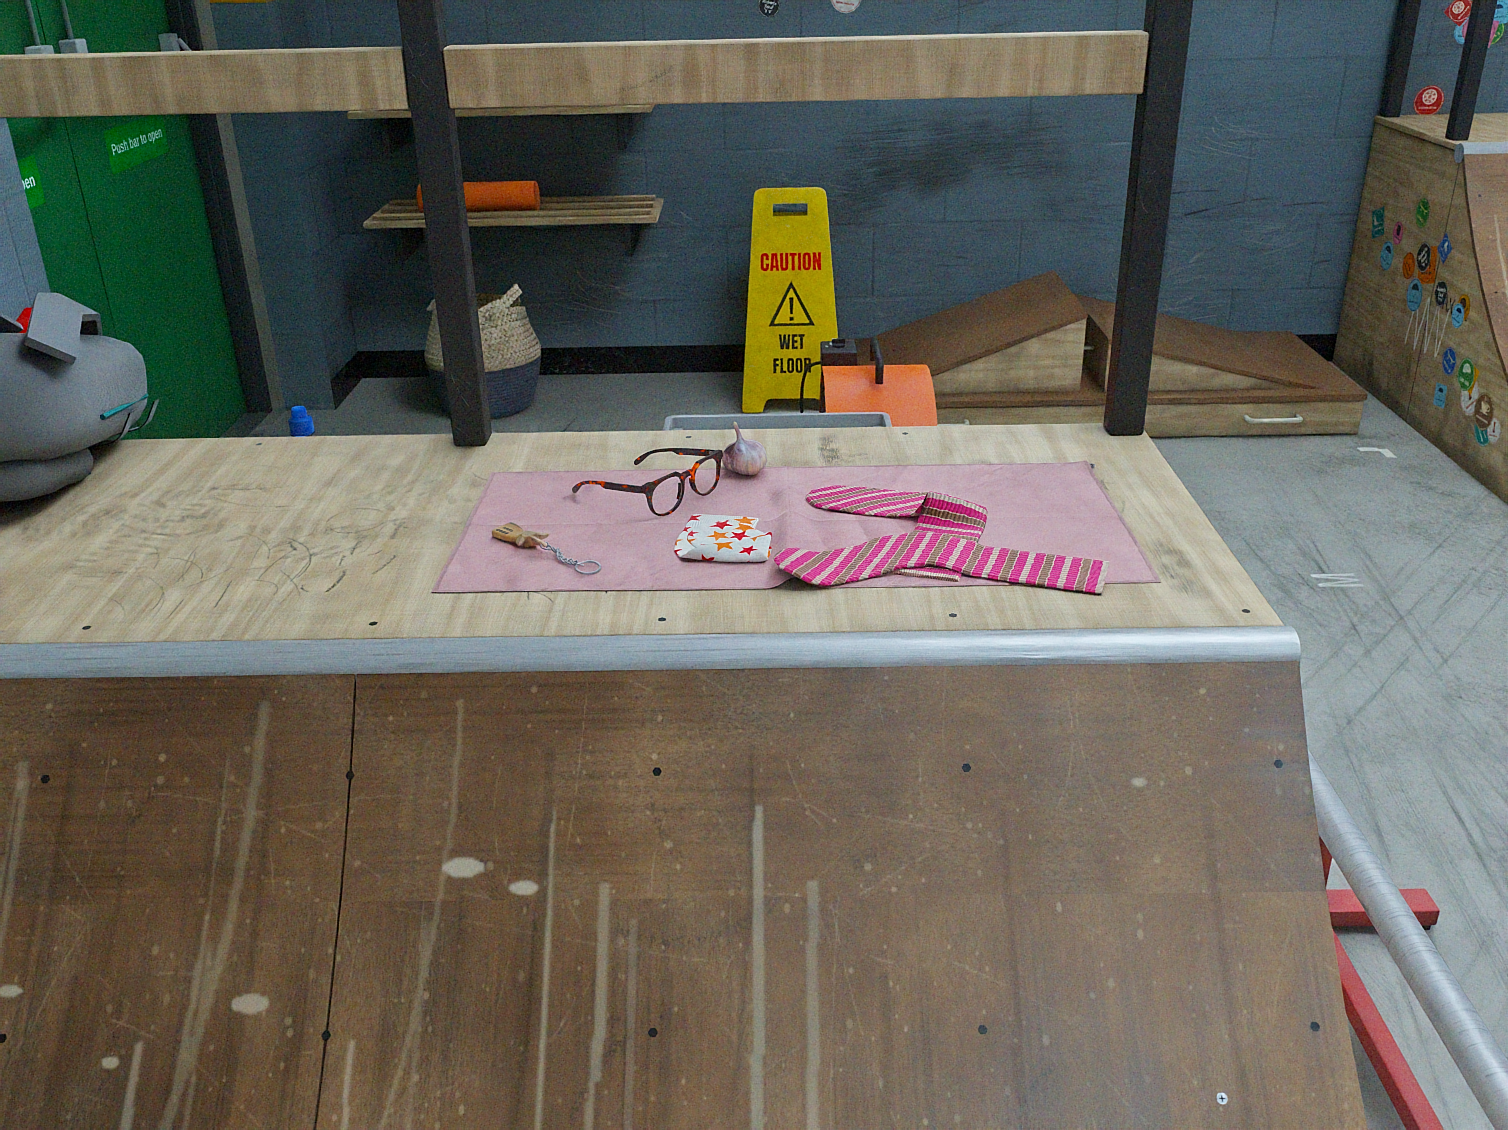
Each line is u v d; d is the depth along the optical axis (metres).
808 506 1.569
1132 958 1.191
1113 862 1.221
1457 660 2.581
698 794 1.247
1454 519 3.159
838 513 1.553
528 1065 1.168
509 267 4.134
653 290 4.162
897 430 1.796
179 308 3.553
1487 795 2.195
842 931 1.205
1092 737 1.253
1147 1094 1.146
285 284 3.860
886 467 1.676
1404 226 3.727
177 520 1.578
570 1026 1.181
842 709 1.263
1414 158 3.664
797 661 1.271
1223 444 3.620
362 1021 1.186
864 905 1.213
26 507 1.622
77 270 3.034
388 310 4.198
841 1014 1.179
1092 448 1.722
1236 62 3.850
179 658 1.284
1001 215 4.050
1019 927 1.203
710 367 4.268
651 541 1.495
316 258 3.884
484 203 3.825
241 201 3.755
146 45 3.387
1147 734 1.252
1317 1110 1.138
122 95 1.584
